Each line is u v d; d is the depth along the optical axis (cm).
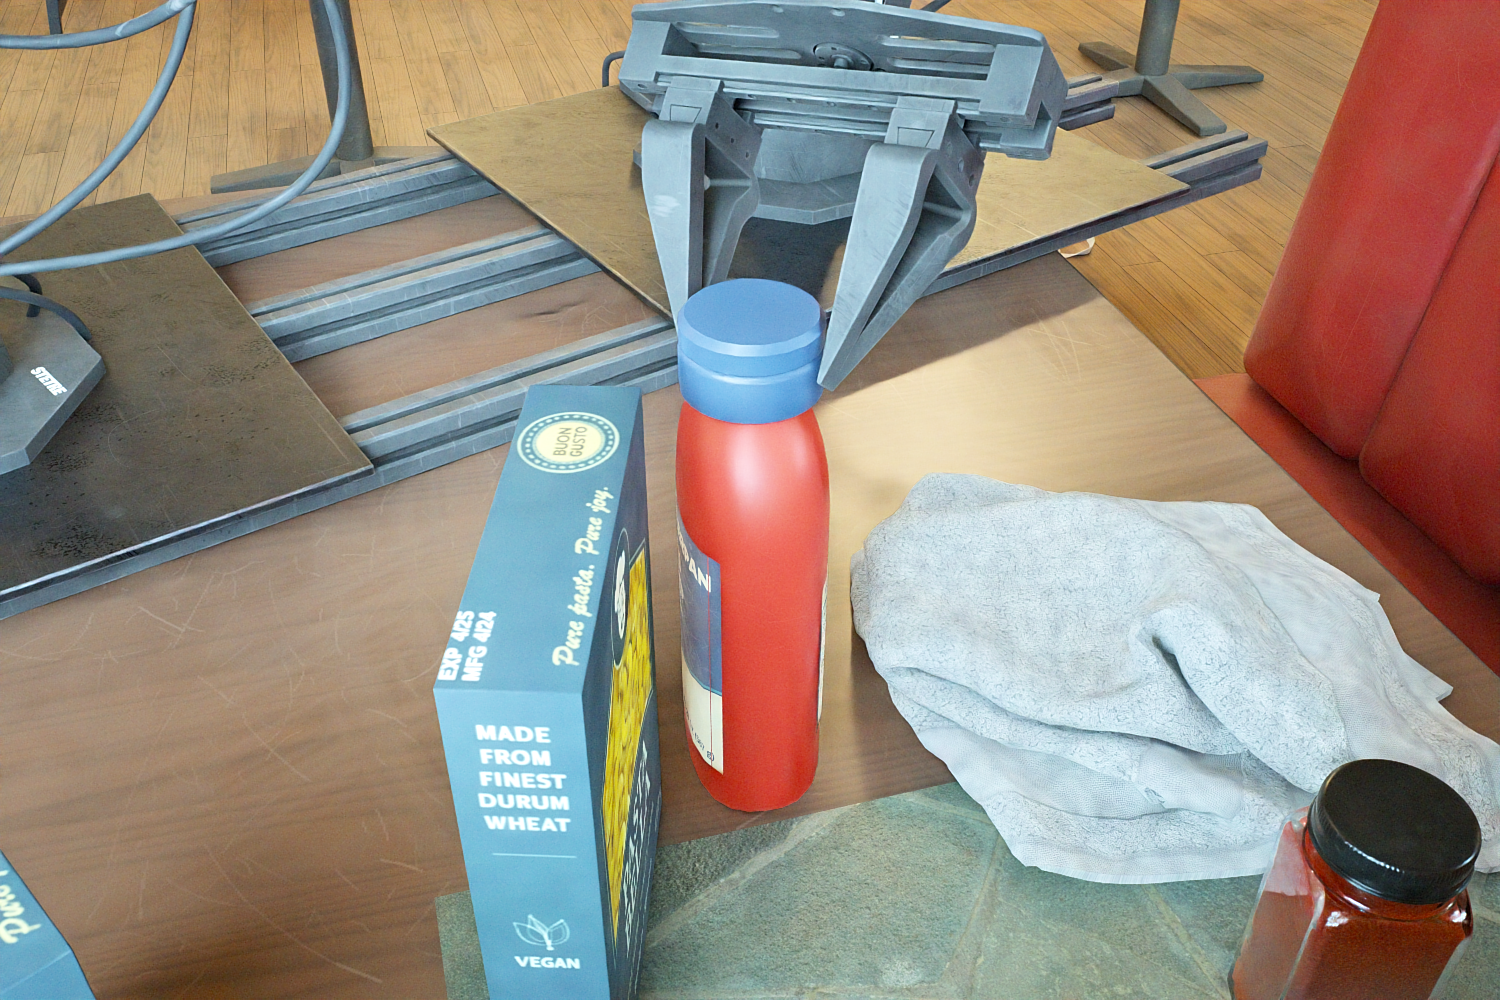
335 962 48.6
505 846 35.6
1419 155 112.8
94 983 47.9
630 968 44.5
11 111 314.7
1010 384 79.3
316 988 47.8
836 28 44.8
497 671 32.8
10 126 307.5
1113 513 62.0
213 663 60.8
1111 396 78.3
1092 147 97.6
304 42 352.5
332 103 272.7
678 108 47.2
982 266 89.1
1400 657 59.4
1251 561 62.3
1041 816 52.1
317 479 65.5
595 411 41.9
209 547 67.3
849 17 43.7
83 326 74.6
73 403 70.2
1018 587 60.1
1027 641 57.8
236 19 367.2
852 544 67.5
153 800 54.5
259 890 51.1
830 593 64.6
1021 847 51.0
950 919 50.0
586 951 38.1
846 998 47.4
